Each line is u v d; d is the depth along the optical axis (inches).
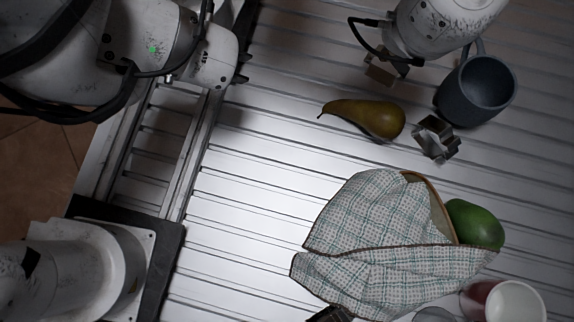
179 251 21.48
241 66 24.37
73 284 14.27
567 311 20.56
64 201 52.86
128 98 13.02
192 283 21.04
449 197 22.21
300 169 23.14
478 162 22.74
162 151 22.97
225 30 15.85
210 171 23.13
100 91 11.48
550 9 25.44
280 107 23.66
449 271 18.39
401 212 18.64
